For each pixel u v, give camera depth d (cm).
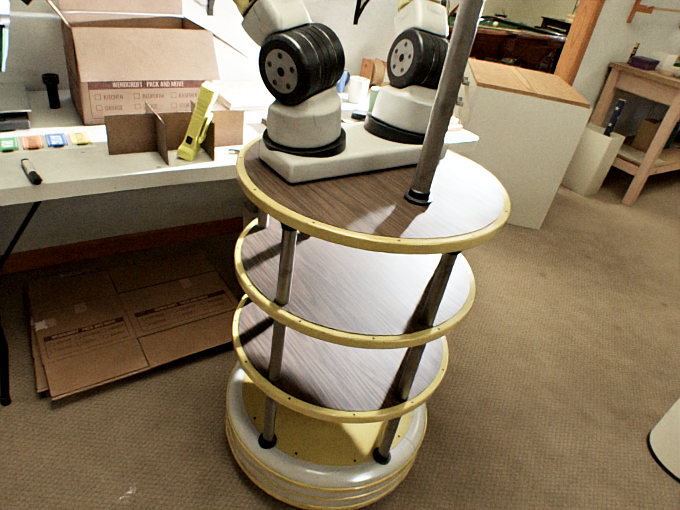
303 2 194.1
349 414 101.3
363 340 87.9
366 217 81.1
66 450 131.1
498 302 219.2
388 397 106.5
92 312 169.3
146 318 170.3
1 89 142.5
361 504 122.1
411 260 113.4
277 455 117.4
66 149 123.8
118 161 121.8
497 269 243.5
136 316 170.5
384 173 98.7
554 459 150.9
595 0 289.5
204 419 146.0
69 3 143.2
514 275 240.9
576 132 253.8
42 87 161.8
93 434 136.6
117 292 180.5
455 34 72.9
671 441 149.7
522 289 231.1
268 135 91.5
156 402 148.8
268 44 80.0
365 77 216.6
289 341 116.9
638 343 207.5
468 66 301.5
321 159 88.5
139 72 132.4
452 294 103.9
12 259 187.5
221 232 234.1
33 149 121.2
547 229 290.8
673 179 412.4
